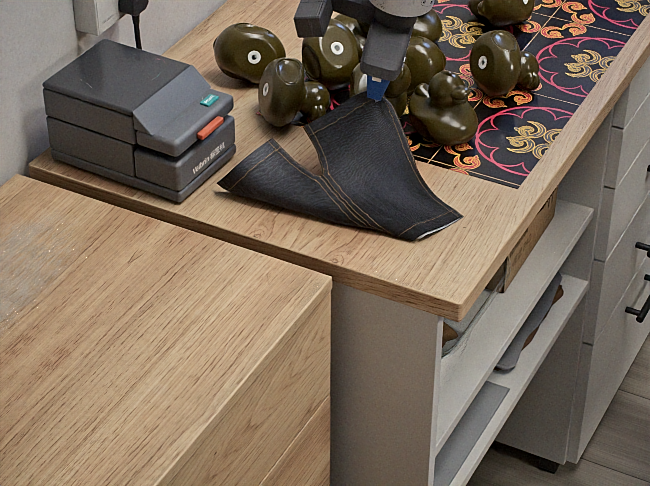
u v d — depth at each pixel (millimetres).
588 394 2377
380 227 1658
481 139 1818
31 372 1487
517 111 1868
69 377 1481
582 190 2143
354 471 1813
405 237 1653
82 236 1665
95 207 1708
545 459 2470
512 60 1852
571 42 2005
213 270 1616
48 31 1765
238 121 1851
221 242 1656
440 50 1876
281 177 1690
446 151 1797
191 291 1588
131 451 1400
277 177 1689
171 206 1710
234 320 1550
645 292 2569
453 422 1806
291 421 1624
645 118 2170
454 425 1813
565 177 2144
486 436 1968
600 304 2261
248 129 1837
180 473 1408
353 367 1715
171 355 1507
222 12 2072
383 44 1615
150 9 1954
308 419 1669
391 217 1664
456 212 1696
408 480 1775
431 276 1608
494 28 2035
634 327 2571
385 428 1745
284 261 1629
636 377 2670
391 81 1784
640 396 2631
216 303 1572
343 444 1795
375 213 1667
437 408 1706
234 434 1496
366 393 1728
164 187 1709
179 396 1460
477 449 1950
